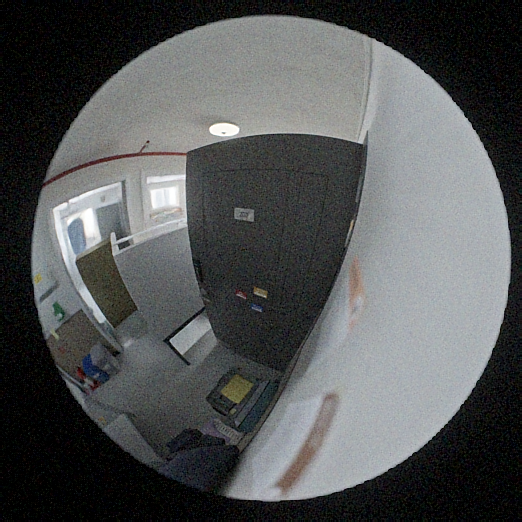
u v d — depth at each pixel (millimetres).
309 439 56
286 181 502
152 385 718
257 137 450
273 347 1055
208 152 551
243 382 1091
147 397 543
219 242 768
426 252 56
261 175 525
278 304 796
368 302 148
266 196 559
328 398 103
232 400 868
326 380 149
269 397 742
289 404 229
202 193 671
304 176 468
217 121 611
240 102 413
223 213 676
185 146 1007
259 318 927
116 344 784
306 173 460
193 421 552
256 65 144
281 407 295
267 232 630
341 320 240
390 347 64
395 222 118
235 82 240
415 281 64
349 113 367
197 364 1209
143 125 327
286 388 467
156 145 729
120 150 444
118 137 265
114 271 1142
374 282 150
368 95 146
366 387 61
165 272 787
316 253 583
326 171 429
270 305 825
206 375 1115
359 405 51
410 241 82
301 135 393
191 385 942
